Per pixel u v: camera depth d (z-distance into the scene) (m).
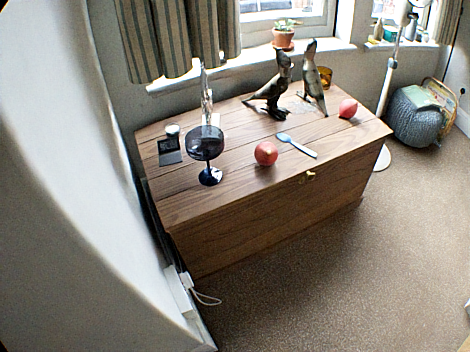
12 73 0.120
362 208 1.310
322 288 1.045
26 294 0.213
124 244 0.372
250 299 1.026
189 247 0.828
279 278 1.086
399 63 1.557
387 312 0.934
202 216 0.720
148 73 0.763
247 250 1.039
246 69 1.085
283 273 1.101
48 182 0.166
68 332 0.324
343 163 0.934
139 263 0.424
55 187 0.179
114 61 0.804
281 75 0.856
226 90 1.135
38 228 0.173
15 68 0.125
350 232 1.221
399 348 0.808
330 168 0.910
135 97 0.948
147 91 0.922
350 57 1.322
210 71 0.996
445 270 1.019
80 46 0.435
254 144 0.888
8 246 0.162
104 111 0.640
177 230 0.737
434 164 1.516
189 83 1.007
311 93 0.990
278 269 1.114
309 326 0.936
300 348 0.874
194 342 0.698
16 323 0.238
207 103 0.742
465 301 0.874
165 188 0.770
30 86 0.157
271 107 0.968
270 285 1.066
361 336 0.880
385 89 1.234
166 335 0.526
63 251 0.206
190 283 0.721
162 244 1.011
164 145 0.874
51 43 0.226
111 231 0.325
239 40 0.855
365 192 1.378
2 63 0.102
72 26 0.363
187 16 0.768
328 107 1.034
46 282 0.219
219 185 0.776
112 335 0.402
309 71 0.965
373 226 1.235
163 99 1.018
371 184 1.414
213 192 0.759
